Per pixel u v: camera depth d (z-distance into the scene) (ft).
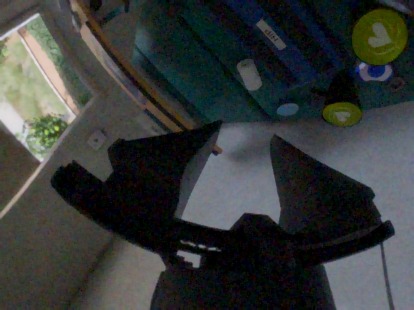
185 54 1.713
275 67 1.090
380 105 0.965
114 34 3.475
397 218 0.460
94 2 0.907
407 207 0.461
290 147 0.305
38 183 1.175
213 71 1.688
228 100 1.975
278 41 0.940
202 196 1.907
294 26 0.815
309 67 0.963
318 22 0.790
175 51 1.768
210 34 1.321
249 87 1.329
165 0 1.343
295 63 0.996
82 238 1.332
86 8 0.854
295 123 1.982
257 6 0.839
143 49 2.187
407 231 0.354
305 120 1.901
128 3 1.603
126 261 1.156
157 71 2.538
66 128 2.379
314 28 0.773
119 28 3.599
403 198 0.527
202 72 1.803
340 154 1.232
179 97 2.813
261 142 2.129
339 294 0.297
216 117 2.605
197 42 1.526
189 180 0.180
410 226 0.362
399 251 0.302
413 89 0.713
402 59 0.663
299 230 0.171
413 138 0.758
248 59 1.292
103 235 1.714
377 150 0.976
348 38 0.801
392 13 0.383
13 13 1.293
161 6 1.351
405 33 0.391
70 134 2.152
